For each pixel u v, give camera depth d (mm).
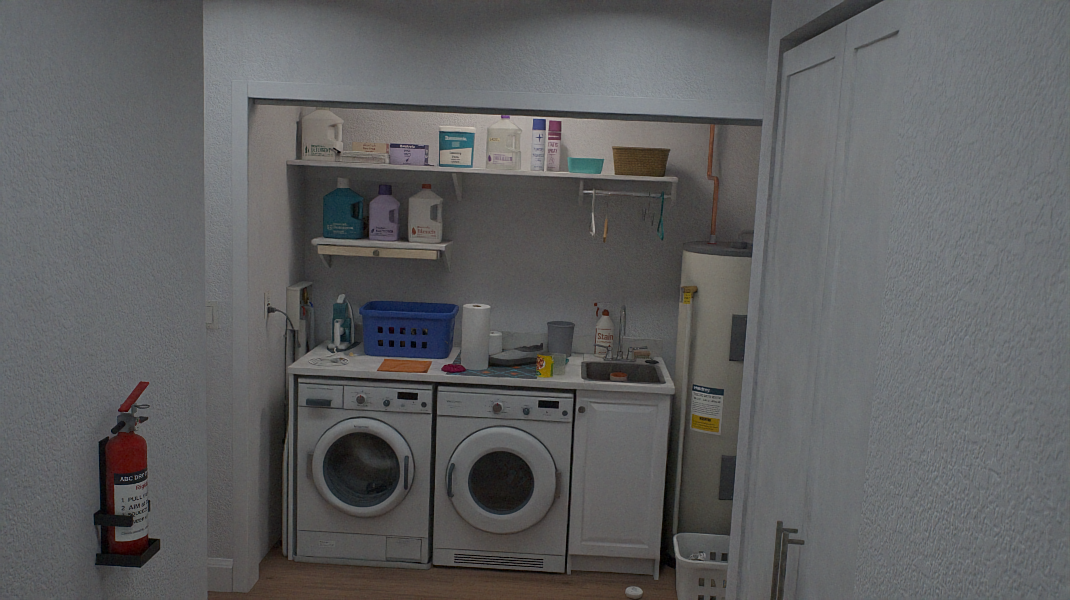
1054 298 901
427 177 4532
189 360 2422
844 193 1673
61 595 1852
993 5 1068
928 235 1229
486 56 3540
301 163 4259
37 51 1678
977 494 1046
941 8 1223
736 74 3511
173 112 2252
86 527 1937
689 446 4230
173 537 2377
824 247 1763
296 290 4356
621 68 3526
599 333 4533
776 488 2087
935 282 1197
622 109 3535
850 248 1621
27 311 1687
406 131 4526
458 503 4094
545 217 4557
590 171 4242
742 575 2384
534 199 4547
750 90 3517
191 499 2481
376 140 4538
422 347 4369
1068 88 895
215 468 3822
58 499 1823
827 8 1797
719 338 4098
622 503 4114
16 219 1640
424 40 3542
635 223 4543
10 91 1604
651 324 4611
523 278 4605
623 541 4143
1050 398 899
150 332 2188
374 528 4172
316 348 4463
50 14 1713
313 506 4169
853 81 1645
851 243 1617
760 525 2233
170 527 2355
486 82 3554
